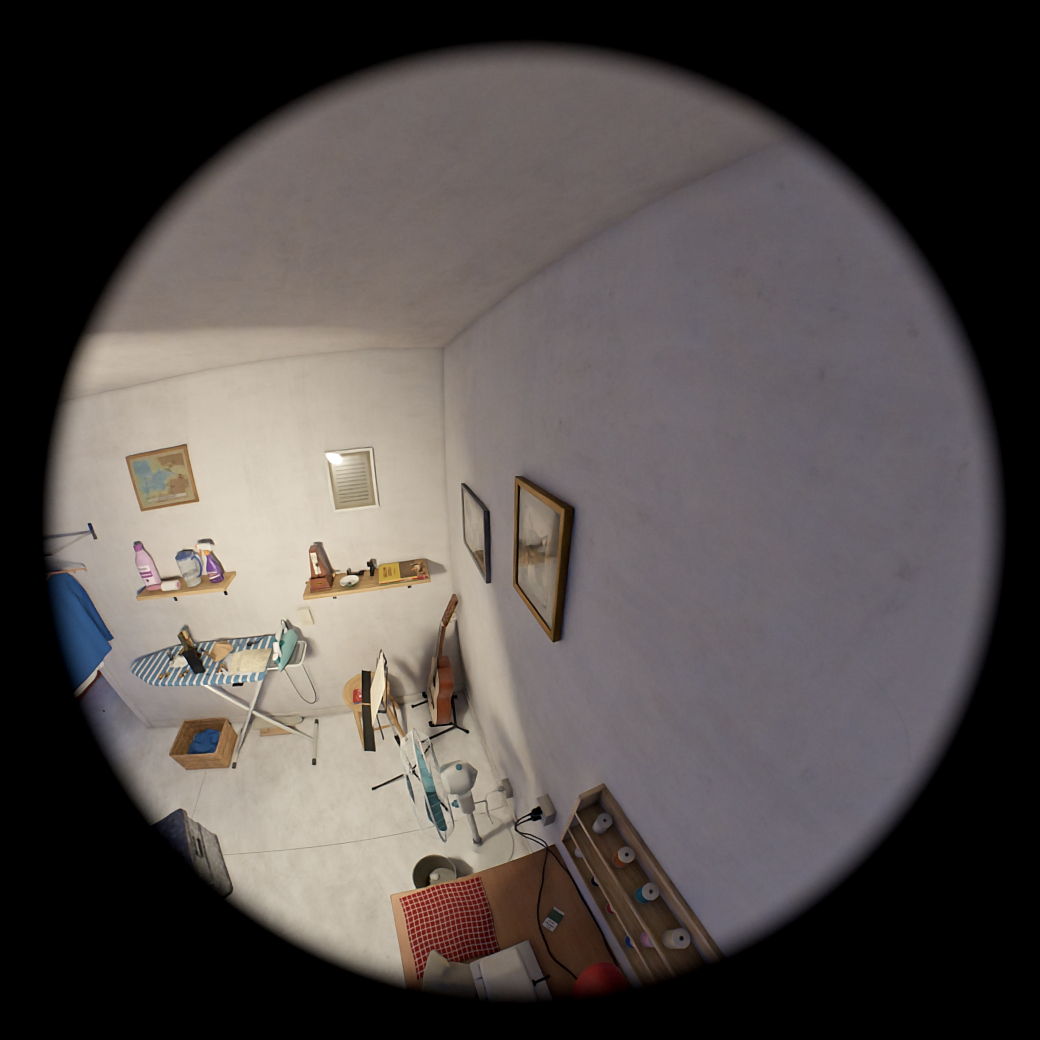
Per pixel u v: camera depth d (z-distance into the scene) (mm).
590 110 130
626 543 402
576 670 567
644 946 296
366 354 1323
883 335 113
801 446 186
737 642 254
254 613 1502
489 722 1560
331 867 990
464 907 601
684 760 314
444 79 103
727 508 258
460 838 1259
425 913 568
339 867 1001
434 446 1625
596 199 253
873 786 120
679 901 277
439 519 1782
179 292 304
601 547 456
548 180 225
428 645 2064
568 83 108
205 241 213
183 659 1160
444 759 1758
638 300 309
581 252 379
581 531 502
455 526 1601
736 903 201
